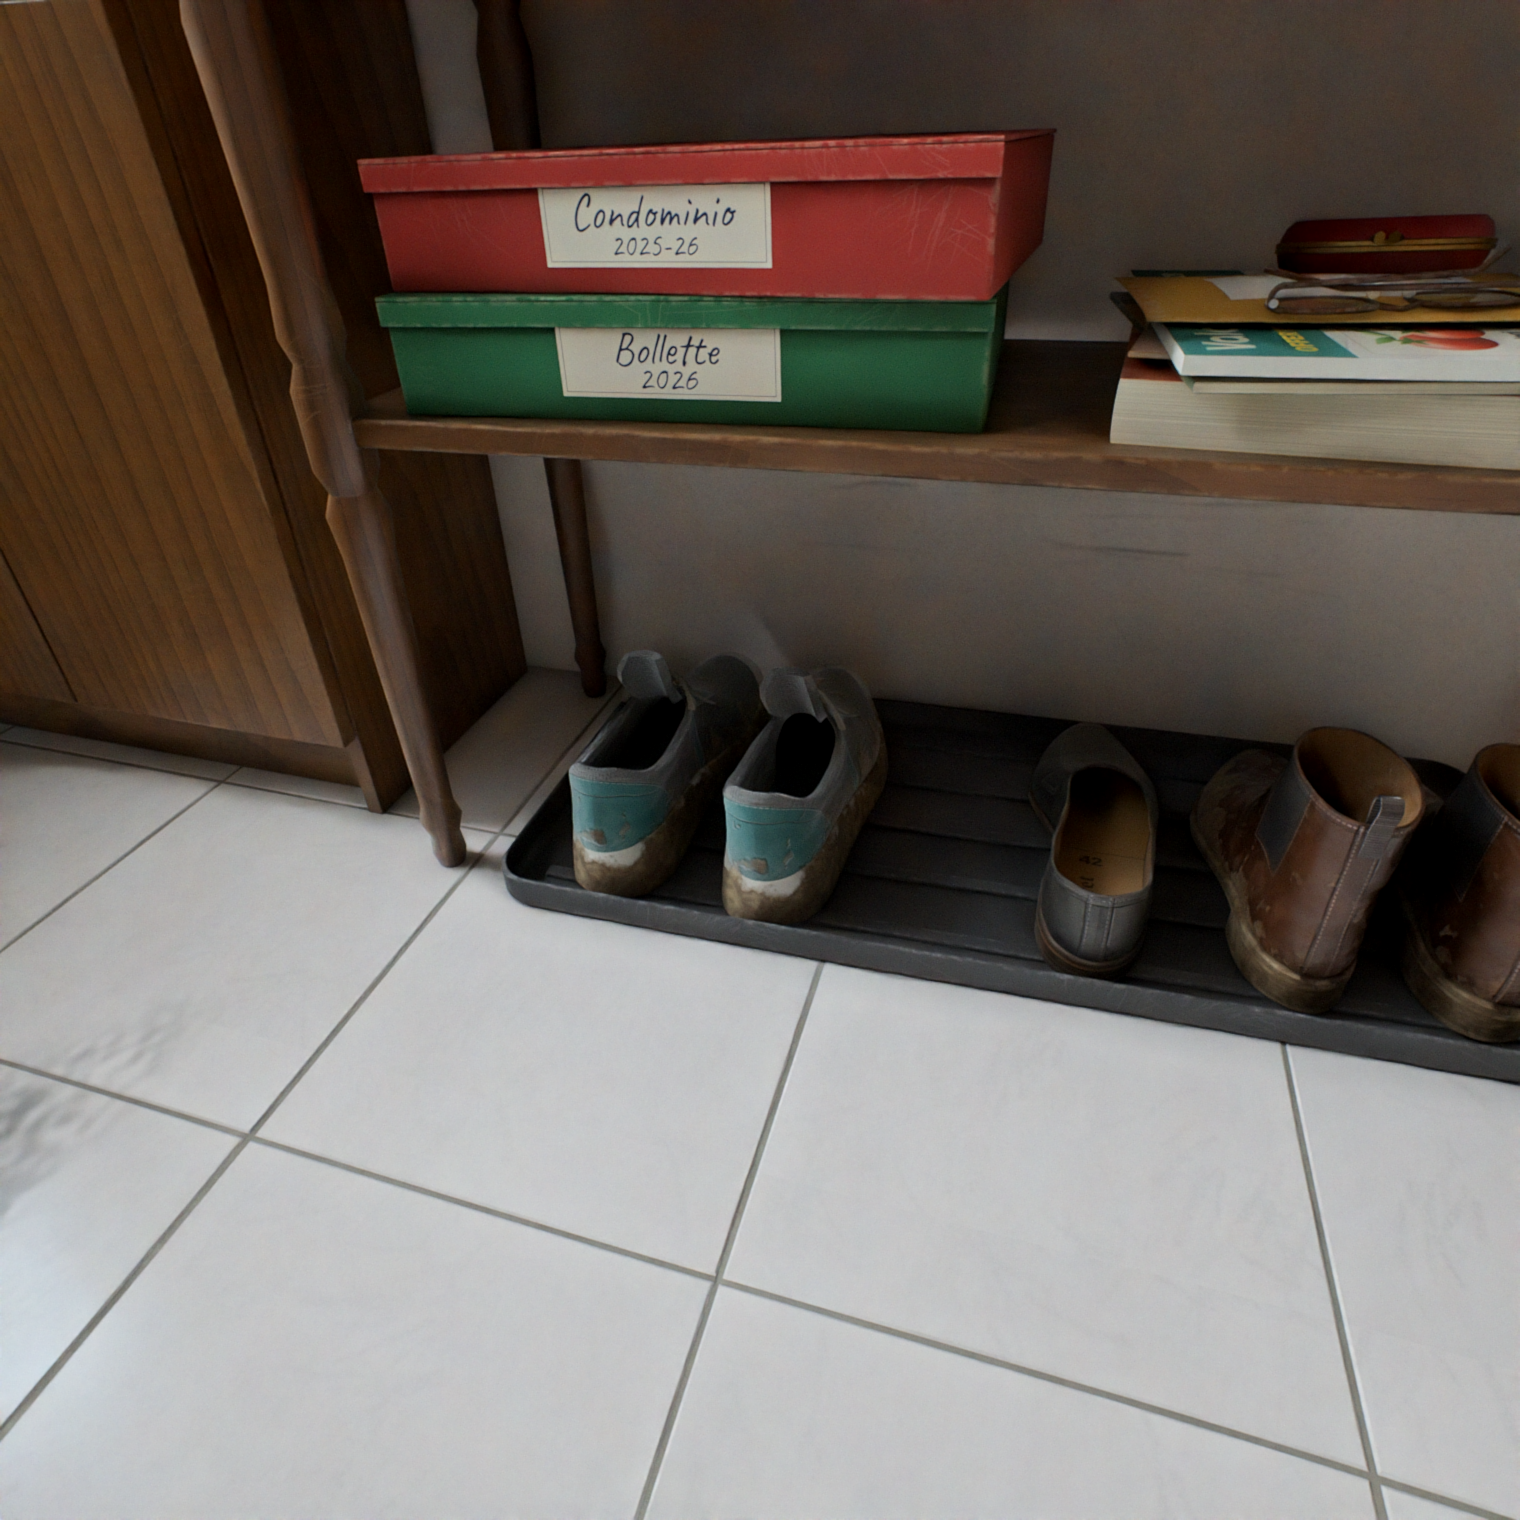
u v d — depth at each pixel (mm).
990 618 871
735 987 654
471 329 537
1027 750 879
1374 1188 514
